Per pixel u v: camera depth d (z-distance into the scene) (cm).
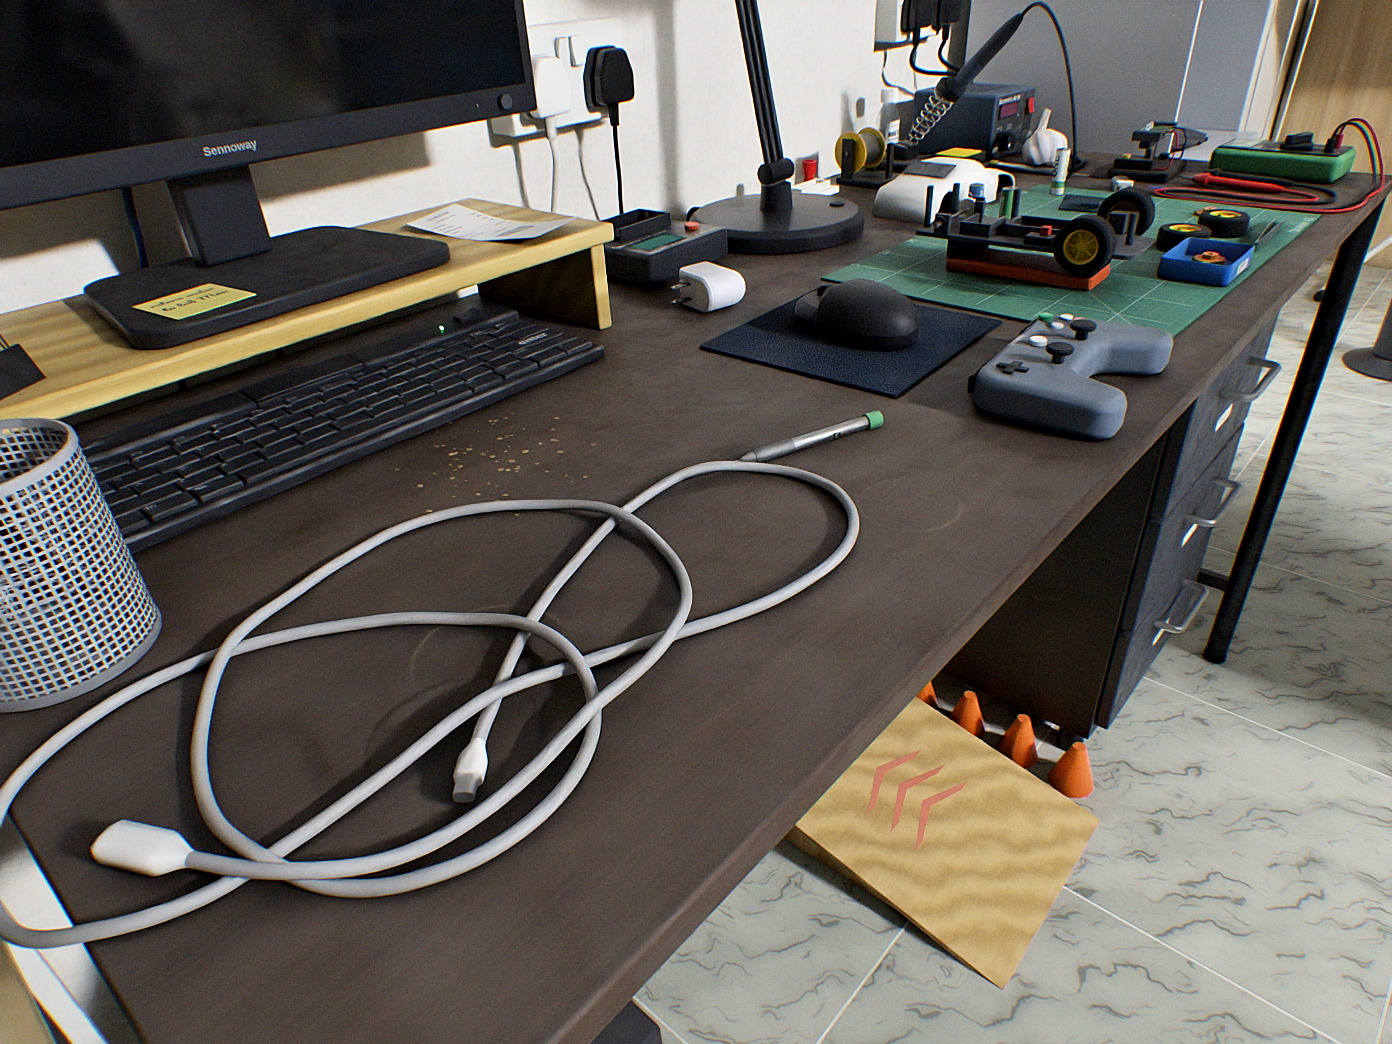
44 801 33.5
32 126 47.6
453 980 26.7
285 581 45.1
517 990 26.4
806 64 113.9
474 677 38.2
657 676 37.7
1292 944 103.0
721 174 108.8
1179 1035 95.1
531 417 60.2
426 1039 25.3
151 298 54.7
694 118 102.4
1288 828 116.2
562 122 85.0
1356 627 148.6
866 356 65.4
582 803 32.1
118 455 54.9
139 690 38.1
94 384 46.7
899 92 131.5
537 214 73.5
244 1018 26.1
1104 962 102.3
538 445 56.6
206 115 53.6
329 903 29.2
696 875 29.4
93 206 62.3
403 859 29.8
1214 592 158.4
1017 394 54.6
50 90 47.7
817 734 34.4
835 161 125.3
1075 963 102.4
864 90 124.9
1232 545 170.2
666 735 34.8
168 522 48.5
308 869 29.0
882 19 120.9
